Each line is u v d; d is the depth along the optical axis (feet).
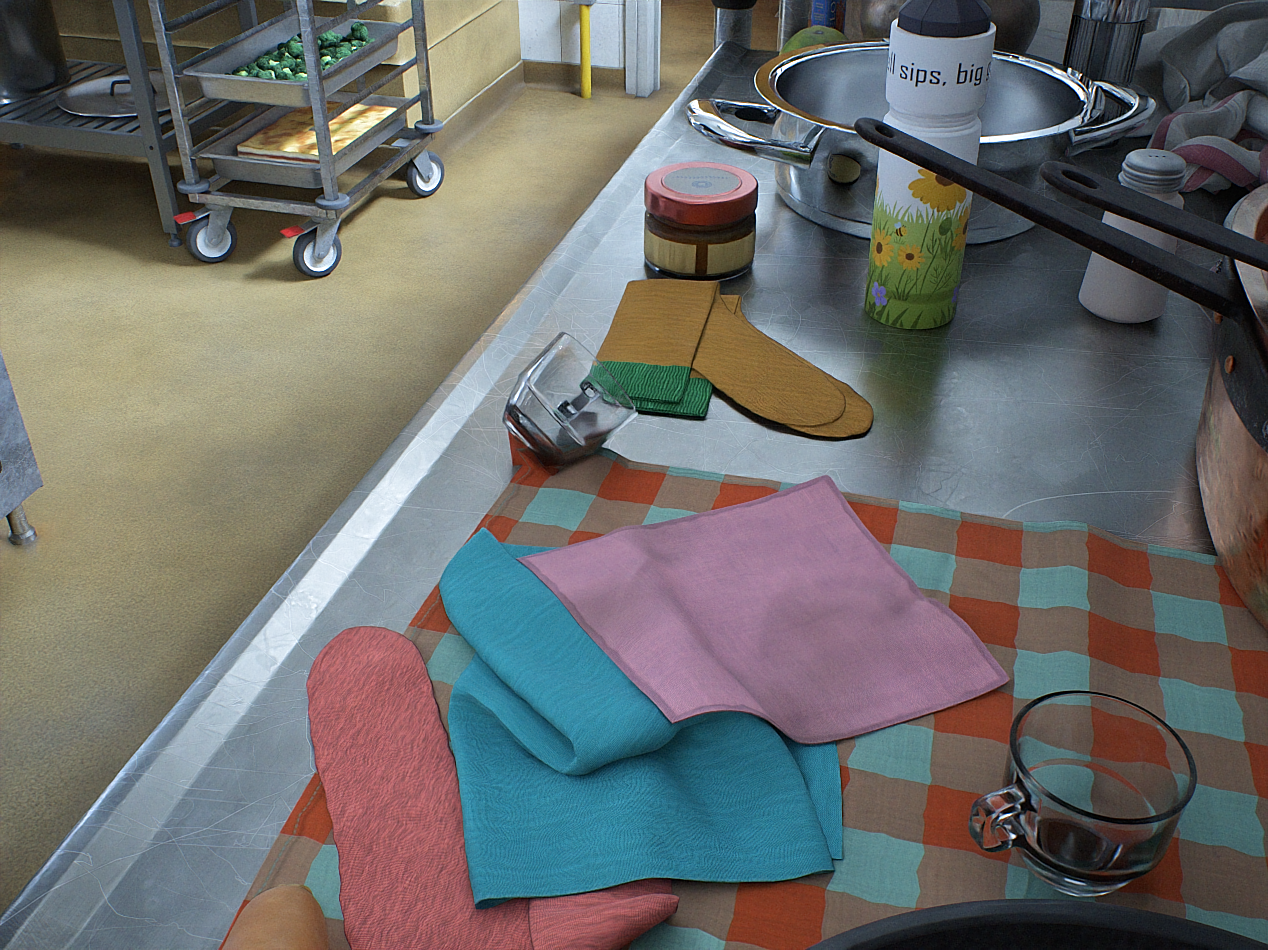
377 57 10.051
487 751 1.704
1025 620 1.950
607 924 1.385
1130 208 1.836
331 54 10.064
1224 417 2.029
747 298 2.895
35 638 6.337
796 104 3.543
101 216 10.874
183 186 9.640
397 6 10.785
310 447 7.815
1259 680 1.841
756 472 2.299
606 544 2.063
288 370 8.624
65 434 7.938
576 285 2.952
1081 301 2.828
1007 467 2.313
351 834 1.587
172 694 6.006
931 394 2.533
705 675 1.672
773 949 1.466
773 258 3.079
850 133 3.026
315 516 7.208
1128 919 1.230
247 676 1.834
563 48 13.600
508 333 2.716
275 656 1.878
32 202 11.137
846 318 2.812
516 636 1.848
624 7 13.174
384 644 1.888
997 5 3.723
